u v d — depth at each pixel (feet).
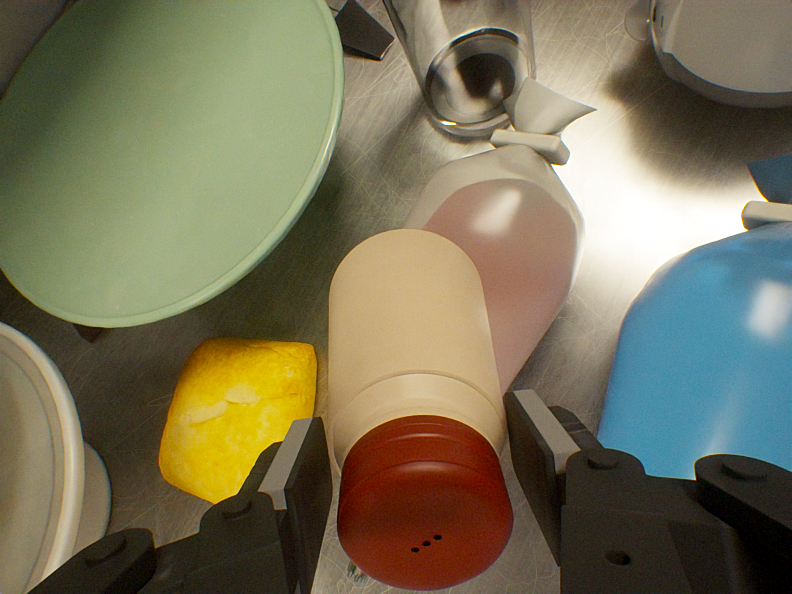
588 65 1.234
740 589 0.259
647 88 1.172
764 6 0.858
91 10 1.339
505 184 1.082
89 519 1.278
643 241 1.081
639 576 0.184
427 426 0.366
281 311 1.313
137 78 1.225
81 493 0.964
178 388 1.218
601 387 1.028
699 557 0.262
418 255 0.570
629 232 1.095
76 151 1.220
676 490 0.285
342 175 1.372
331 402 0.447
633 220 1.100
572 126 1.203
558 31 1.285
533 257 1.019
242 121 1.084
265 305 1.334
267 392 1.133
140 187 1.124
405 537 0.351
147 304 1.026
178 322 1.407
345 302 0.547
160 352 1.397
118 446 1.354
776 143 1.058
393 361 0.417
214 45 1.175
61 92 1.292
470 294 0.550
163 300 1.016
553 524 0.319
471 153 1.267
